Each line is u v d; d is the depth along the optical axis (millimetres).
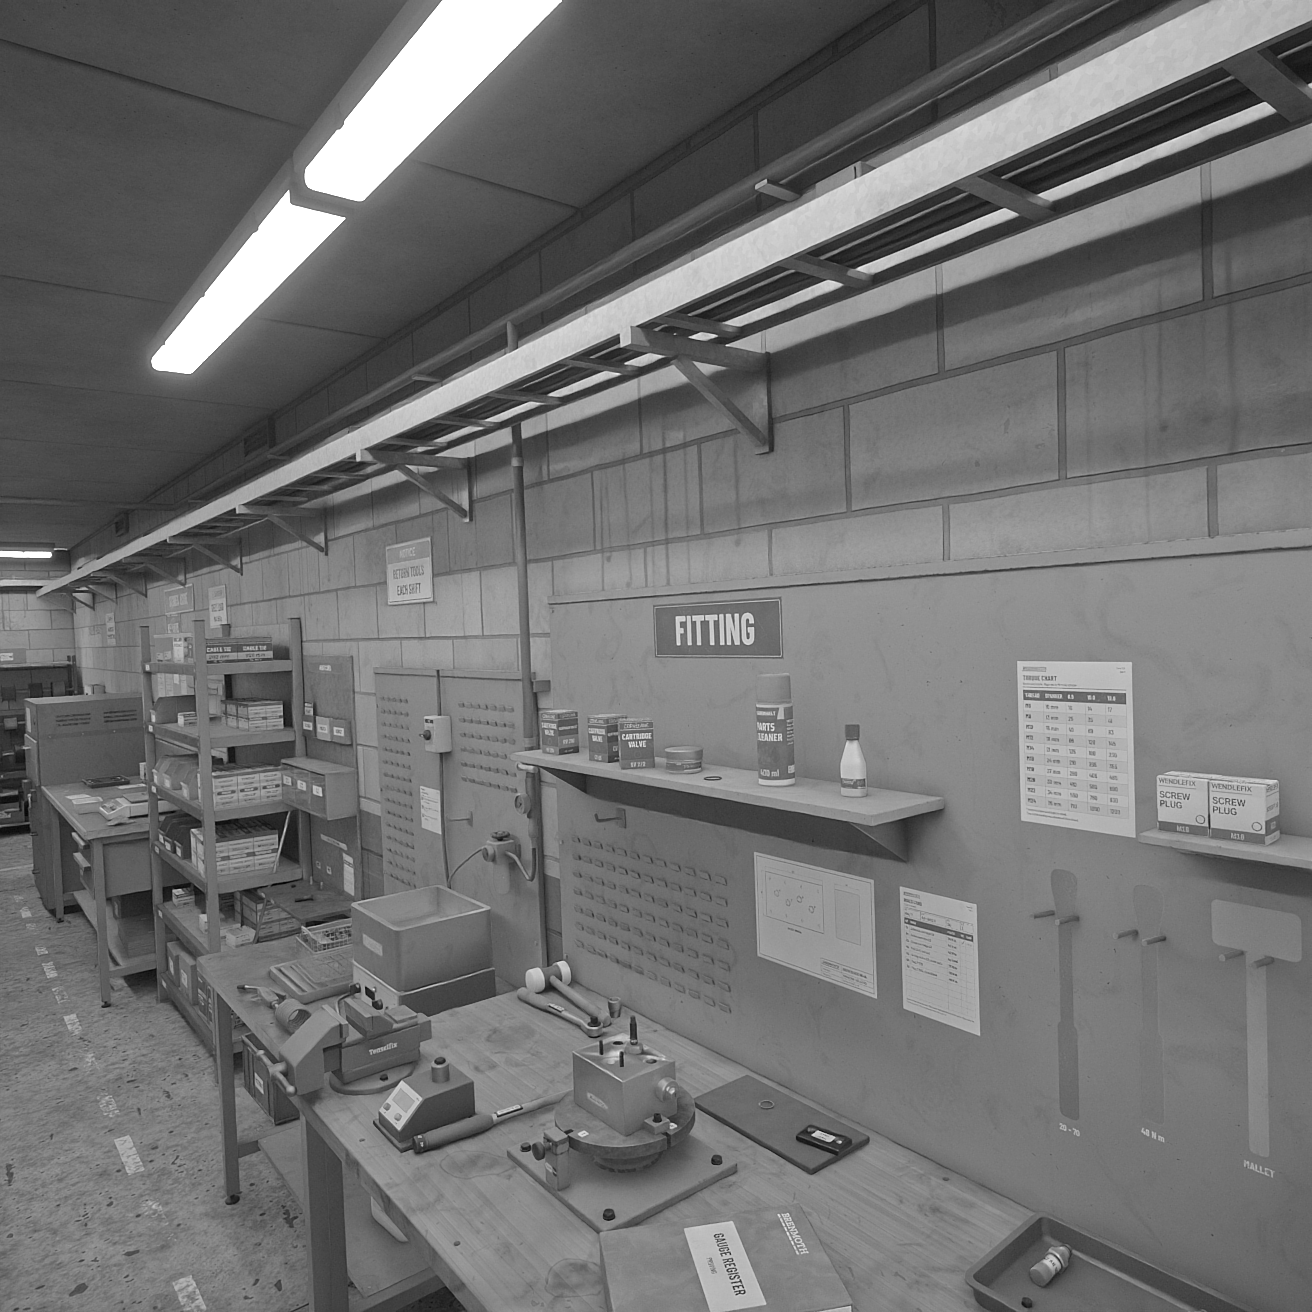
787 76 1751
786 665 1795
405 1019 1977
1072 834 1363
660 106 1839
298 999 2625
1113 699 1307
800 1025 1810
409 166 2039
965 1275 1258
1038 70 1371
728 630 1918
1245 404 1180
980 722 1473
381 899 2662
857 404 1658
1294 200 1129
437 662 3039
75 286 2649
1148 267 1264
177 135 1880
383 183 2111
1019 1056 1447
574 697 2379
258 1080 3680
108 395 3819
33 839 6931
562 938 2478
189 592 5667
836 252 1419
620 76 1734
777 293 1570
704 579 1999
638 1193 1500
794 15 1577
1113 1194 1340
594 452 2295
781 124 1768
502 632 2695
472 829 2856
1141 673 1276
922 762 1562
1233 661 1186
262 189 2119
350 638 3635
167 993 4806
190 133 1874
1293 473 1143
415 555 3122
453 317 2841
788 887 1818
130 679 7402
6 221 2231
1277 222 1144
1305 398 1130
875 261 1471
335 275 2638
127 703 6625
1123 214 1286
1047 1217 1374
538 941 2577
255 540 4567
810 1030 1790
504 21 1355
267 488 3326
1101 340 1317
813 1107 1774
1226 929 1207
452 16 1346
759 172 1716
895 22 1560
